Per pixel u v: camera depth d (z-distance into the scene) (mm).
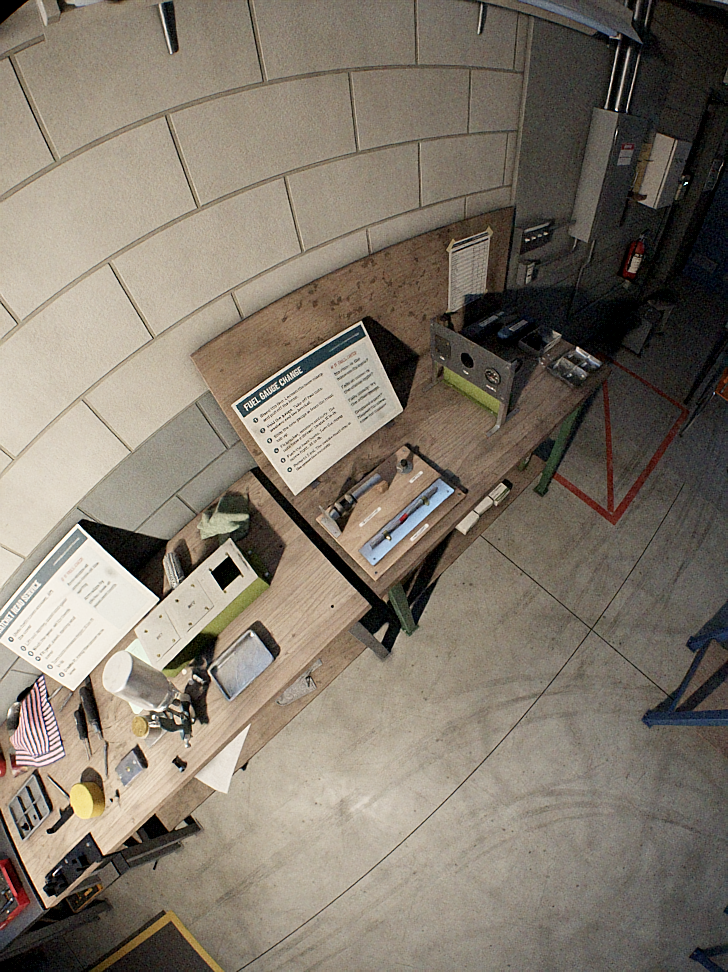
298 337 881
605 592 1840
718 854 1184
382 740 1526
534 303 1743
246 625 875
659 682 1621
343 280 857
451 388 1238
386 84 528
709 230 2969
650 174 1504
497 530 1998
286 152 534
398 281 994
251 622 879
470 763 1483
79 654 744
